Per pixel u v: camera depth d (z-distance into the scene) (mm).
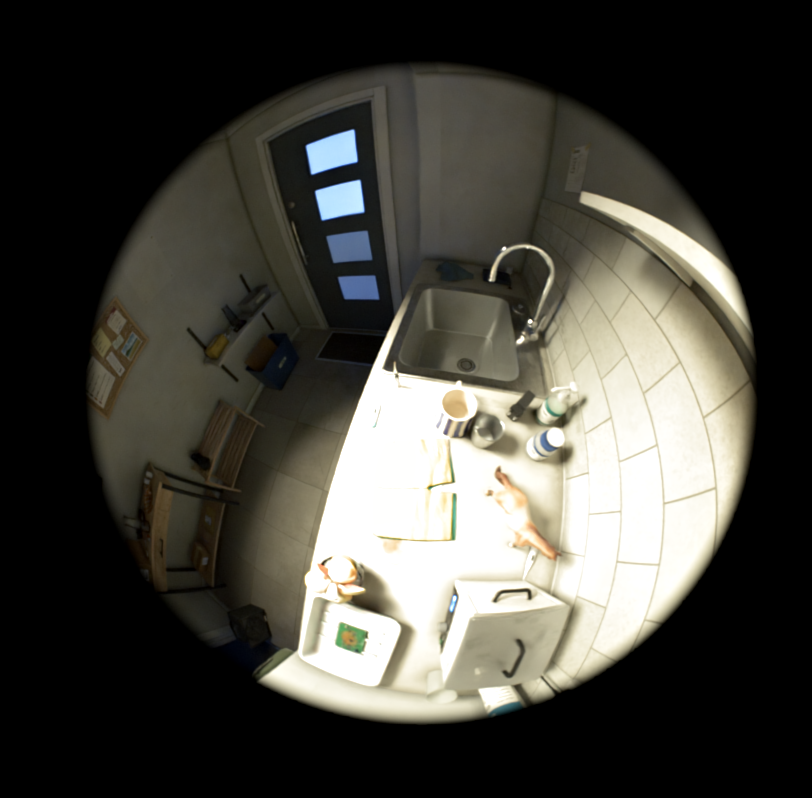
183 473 766
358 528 396
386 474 461
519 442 500
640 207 127
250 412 1550
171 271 472
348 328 2068
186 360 811
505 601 206
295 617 655
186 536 609
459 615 205
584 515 308
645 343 220
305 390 1672
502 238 869
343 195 891
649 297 192
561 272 546
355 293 1672
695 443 97
